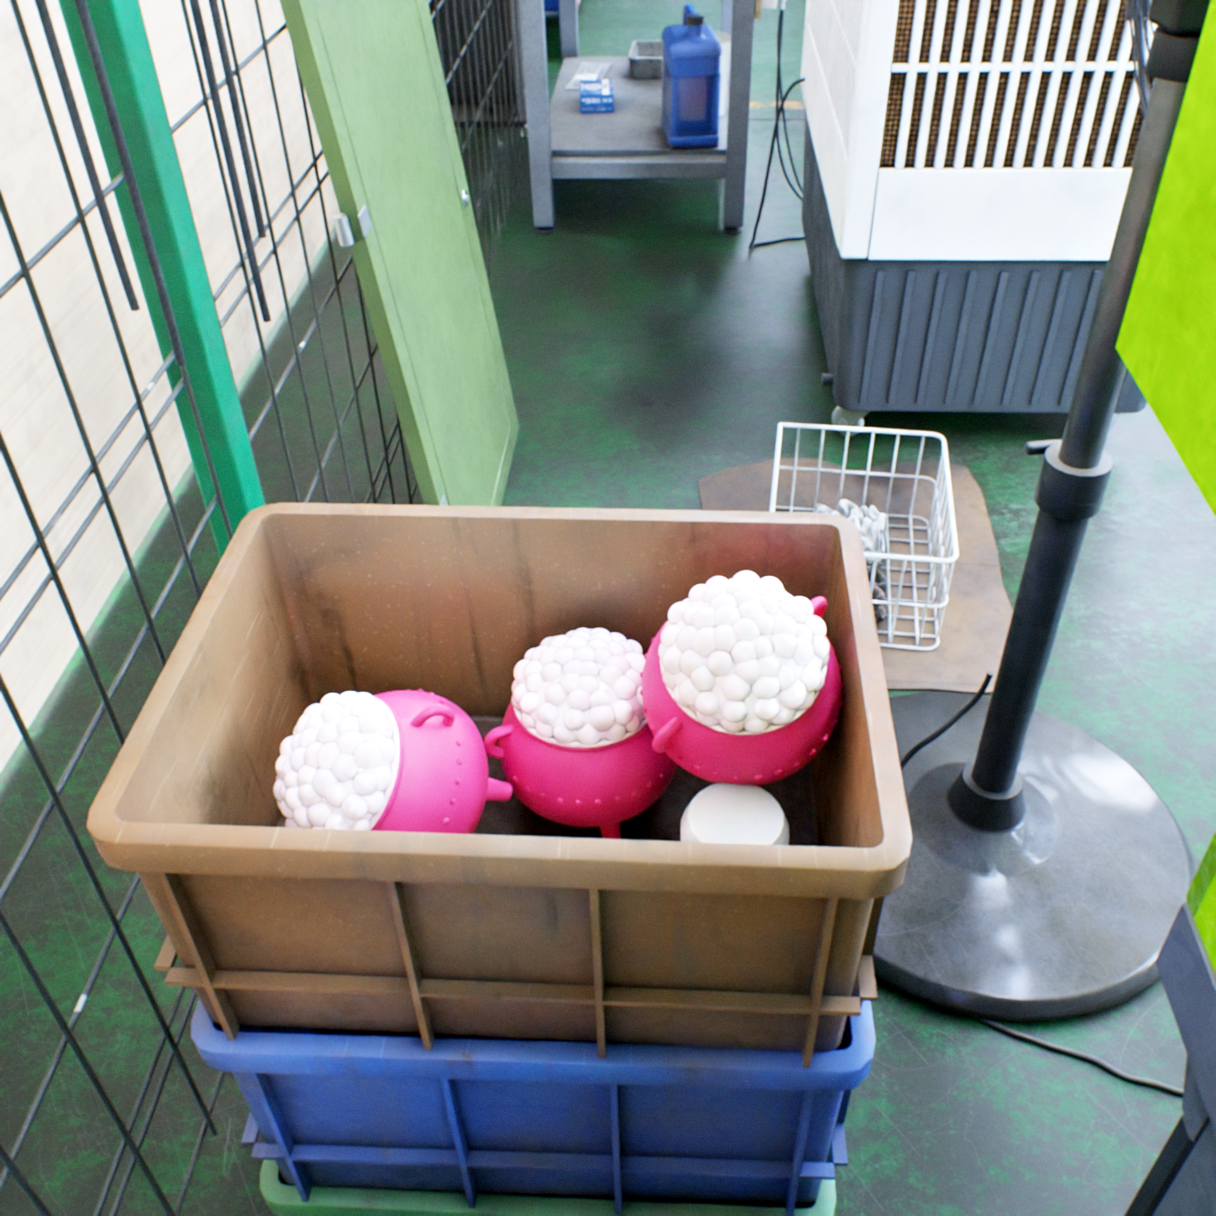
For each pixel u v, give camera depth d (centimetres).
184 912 75.5
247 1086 90.7
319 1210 101.3
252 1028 94.6
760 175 329.7
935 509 189.9
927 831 141.3
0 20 153.4
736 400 233.1
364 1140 95.7
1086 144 178.4
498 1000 81.7
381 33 154.3
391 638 104.4
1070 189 182.5
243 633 92.4
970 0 168.0
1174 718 163.0
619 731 90.2
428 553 98.3
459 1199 100.9
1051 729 156.9
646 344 252.4
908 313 197.9
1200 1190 66.2
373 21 151.1
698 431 224.3
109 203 183.9
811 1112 89.4
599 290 273.7
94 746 163.1
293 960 80.1
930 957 130.3
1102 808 145.4
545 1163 94.6
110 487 92.0
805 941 74.9
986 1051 125.4
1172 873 138.6
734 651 79.9
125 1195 115.6
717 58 276.5
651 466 215.2
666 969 78.0
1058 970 128.7
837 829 88.0
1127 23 167.7
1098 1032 126.9
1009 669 126.5
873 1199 113.8
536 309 266.6
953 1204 113.3
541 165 288.9
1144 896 135.8
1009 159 181.7
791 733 82.9
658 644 86.9
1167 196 68.3
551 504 206.4
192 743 83.3
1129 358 73.6
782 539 95.2
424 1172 99.0
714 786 86.1
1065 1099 121.2
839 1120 96.4
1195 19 84.9
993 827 138.4
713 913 73.6
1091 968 128.9
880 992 131.1
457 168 191.3
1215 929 59.5
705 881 69.2
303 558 99.5
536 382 240.4
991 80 173.3
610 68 345.5
